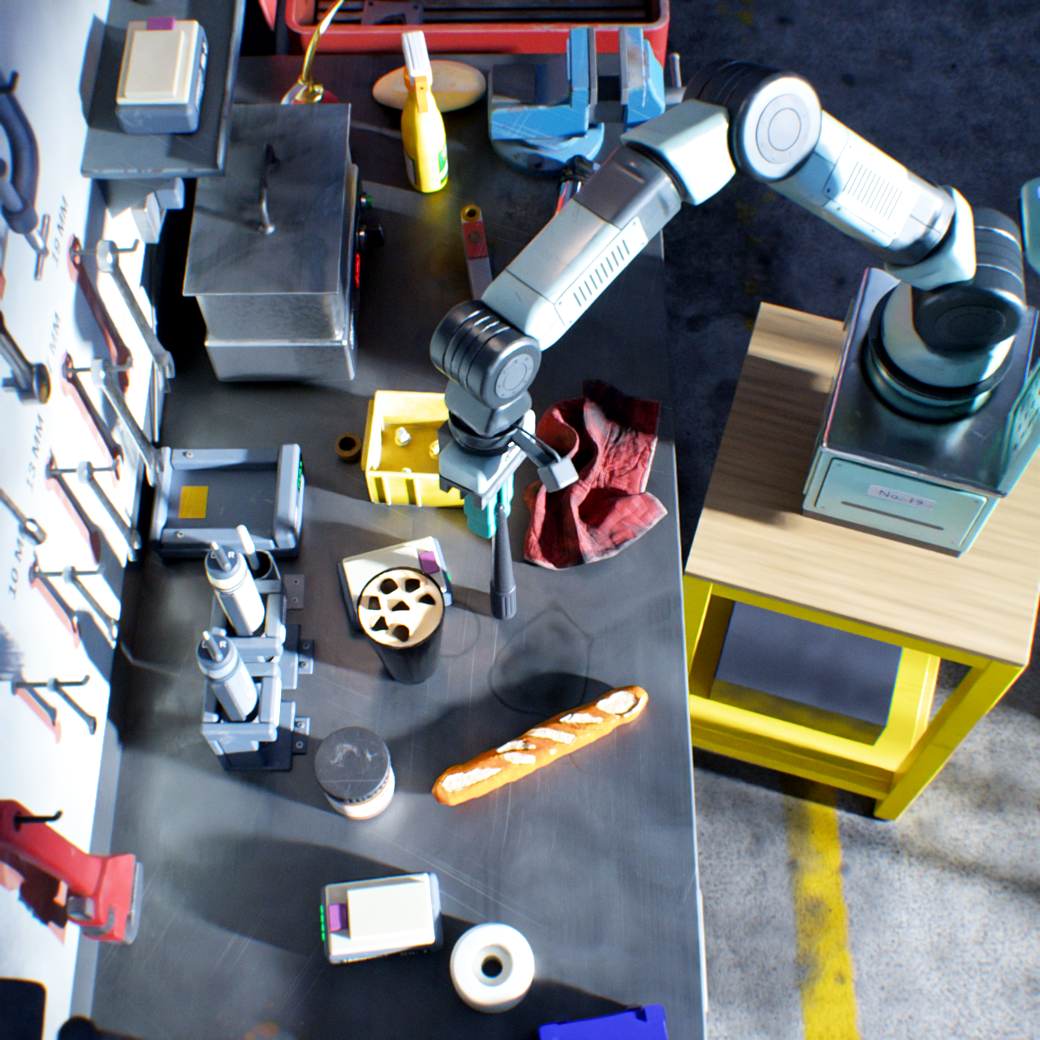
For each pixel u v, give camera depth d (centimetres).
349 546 168.5
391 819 154.1
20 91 124.6
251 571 163.7
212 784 156.0
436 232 188.4
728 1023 229.9
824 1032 229.1
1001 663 179.2
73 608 138.6
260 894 150.7
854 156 137.1
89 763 143.2
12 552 122.2
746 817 244.7
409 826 153.8
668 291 292.6
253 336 168.8
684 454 275.9
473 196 191.0
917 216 144.3
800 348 198.0
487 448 133.1
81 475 130.6
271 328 167.4
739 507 187.3
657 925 148.9
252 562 157.8
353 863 152.1
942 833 243.1
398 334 181.4
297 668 161.5
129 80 139.5
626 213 126.7
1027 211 127.1
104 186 147.5
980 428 164.7
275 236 163.8
